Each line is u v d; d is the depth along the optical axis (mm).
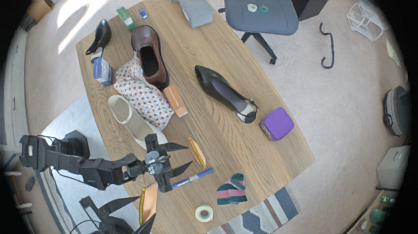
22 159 337
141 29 617
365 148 1277
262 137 584
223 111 602
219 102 608
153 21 675
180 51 644
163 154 367
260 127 587
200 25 662
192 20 609
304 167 562
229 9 990
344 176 1244
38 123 1388
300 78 1406
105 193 729
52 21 1653
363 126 1316
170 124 598
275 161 569
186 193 558
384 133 1292
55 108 1410
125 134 595
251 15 994
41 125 1383
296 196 1238
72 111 803
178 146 493
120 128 599
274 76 1411
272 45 1464
